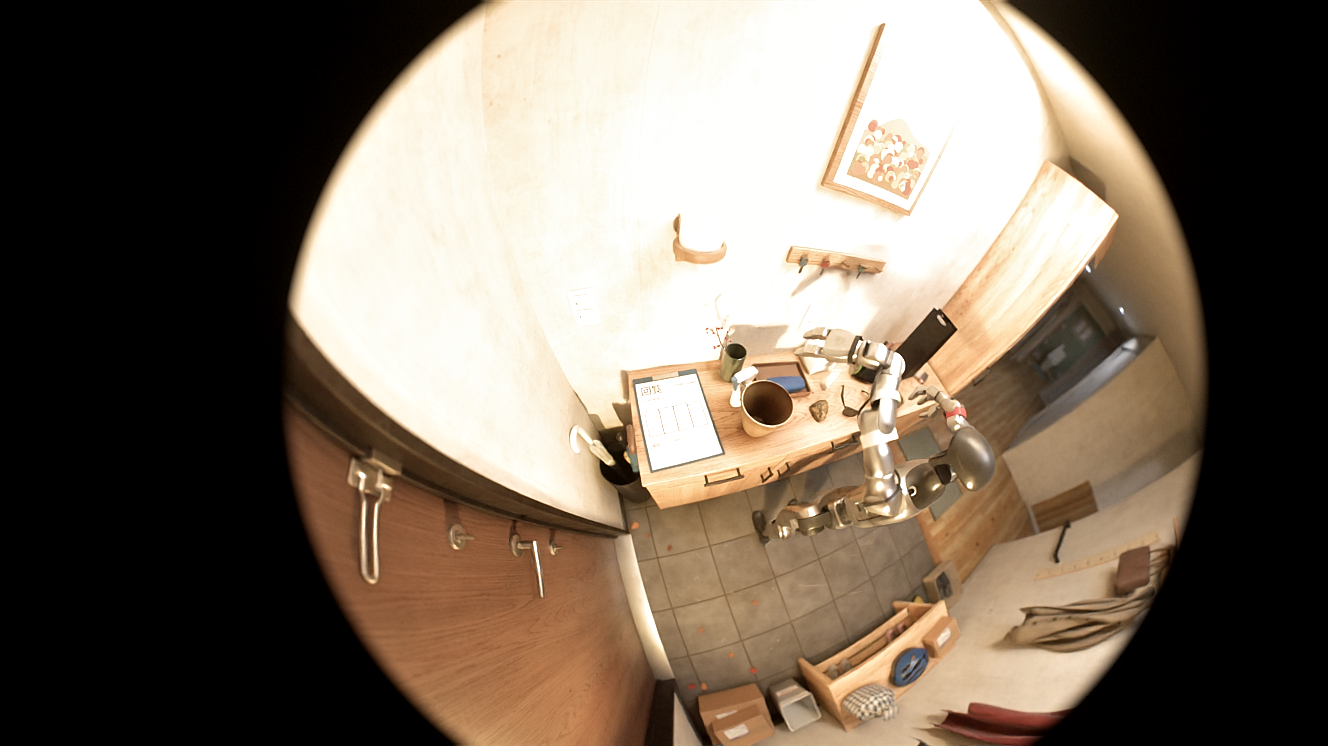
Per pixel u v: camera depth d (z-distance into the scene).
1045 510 1.582
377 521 0.078
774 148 0.410
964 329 1.055
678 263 0.595
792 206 0.543
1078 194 0.315
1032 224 0.575
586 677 0.341
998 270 0.807
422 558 0.129
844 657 0.898
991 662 0.434
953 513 1.677
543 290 0.506
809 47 0.221
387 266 0.092
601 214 0.426
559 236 0.423
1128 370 0.728
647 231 0.498
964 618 0.906
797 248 0.641
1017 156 0.400
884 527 1.541
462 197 0.192
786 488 1.597
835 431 0.902
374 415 0.085
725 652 0.958
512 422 0.389
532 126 0.222
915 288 0.949
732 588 1.189
